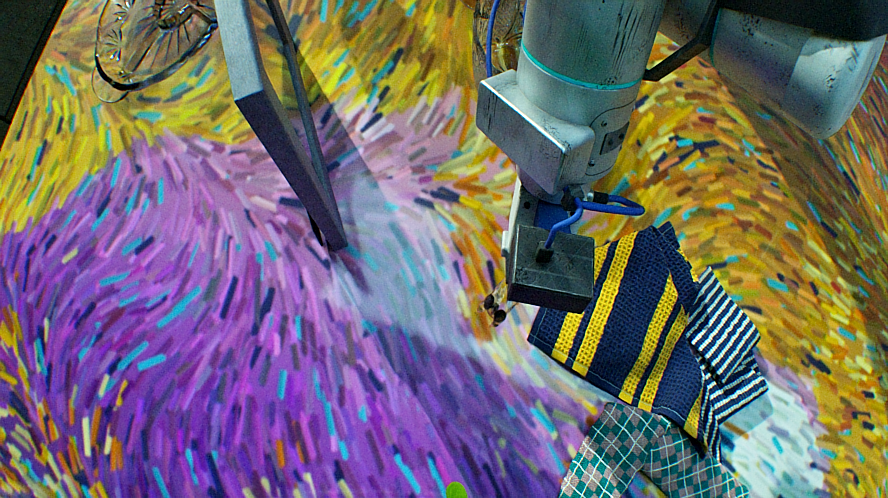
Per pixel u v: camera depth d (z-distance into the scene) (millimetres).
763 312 571
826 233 599
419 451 516
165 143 563
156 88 576
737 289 574
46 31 1442
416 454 515
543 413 532
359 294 544
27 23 1447
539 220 368
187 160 561
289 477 502
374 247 555
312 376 524
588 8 266
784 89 253
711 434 524
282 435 510
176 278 534
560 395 537
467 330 544
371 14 613
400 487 508
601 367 529
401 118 588
